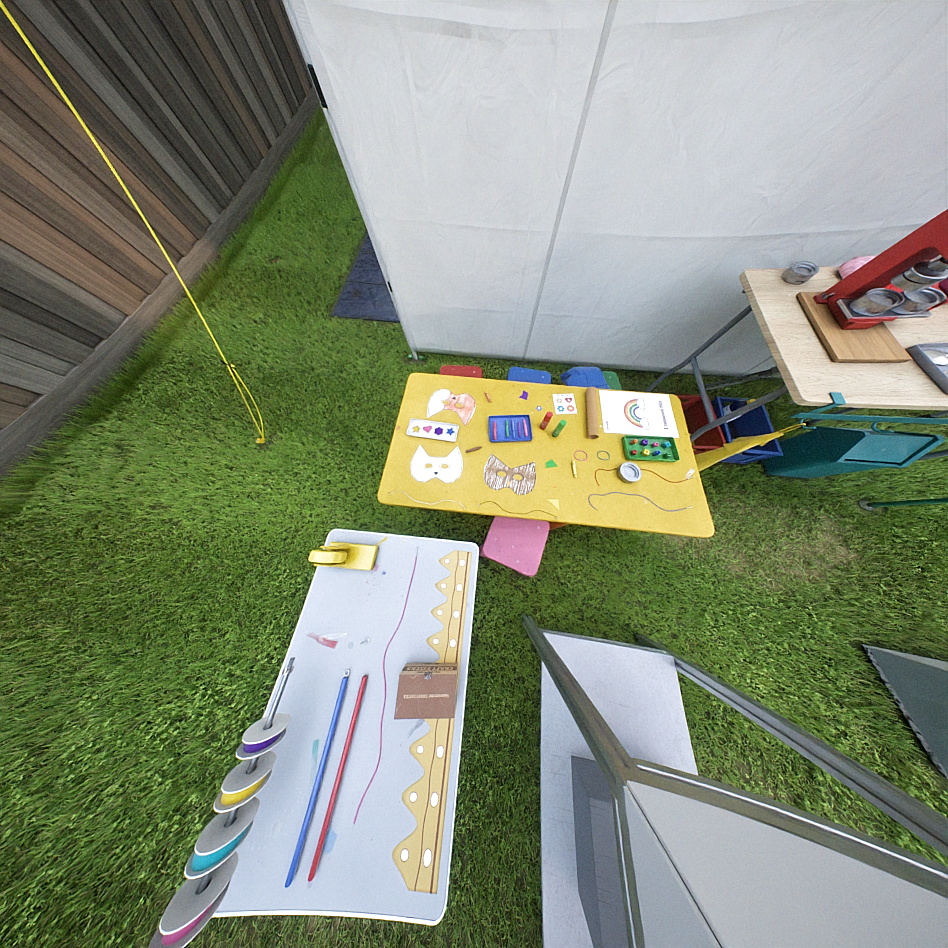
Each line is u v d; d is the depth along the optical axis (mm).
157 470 1327
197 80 1880
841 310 762
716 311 1153
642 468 853
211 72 1957
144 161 1624
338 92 713
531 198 844
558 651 871
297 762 488
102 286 1461
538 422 917
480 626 1088
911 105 709
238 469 1347
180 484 1307
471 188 835
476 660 1040
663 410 945
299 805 470
